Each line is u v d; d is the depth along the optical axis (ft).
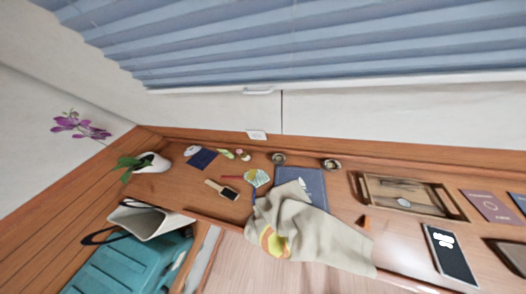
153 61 0.683
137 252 1.617
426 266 0.994
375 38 0.413
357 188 1.469
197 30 0.501
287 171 1.717
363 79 0.534
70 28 0.584
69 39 0.697
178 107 1.227
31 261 1.334
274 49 0.499
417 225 1.168
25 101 1.175
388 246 1.103
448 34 0.384
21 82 1.145
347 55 0.477
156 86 0.893
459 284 0.914
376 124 0.914
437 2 0.323
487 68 0.448
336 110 0.849
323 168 1.689
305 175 1.637
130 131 1.973
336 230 1.197
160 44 0.576
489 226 1.094
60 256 1.512
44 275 1.425
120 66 0.767
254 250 2.849
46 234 1.396
